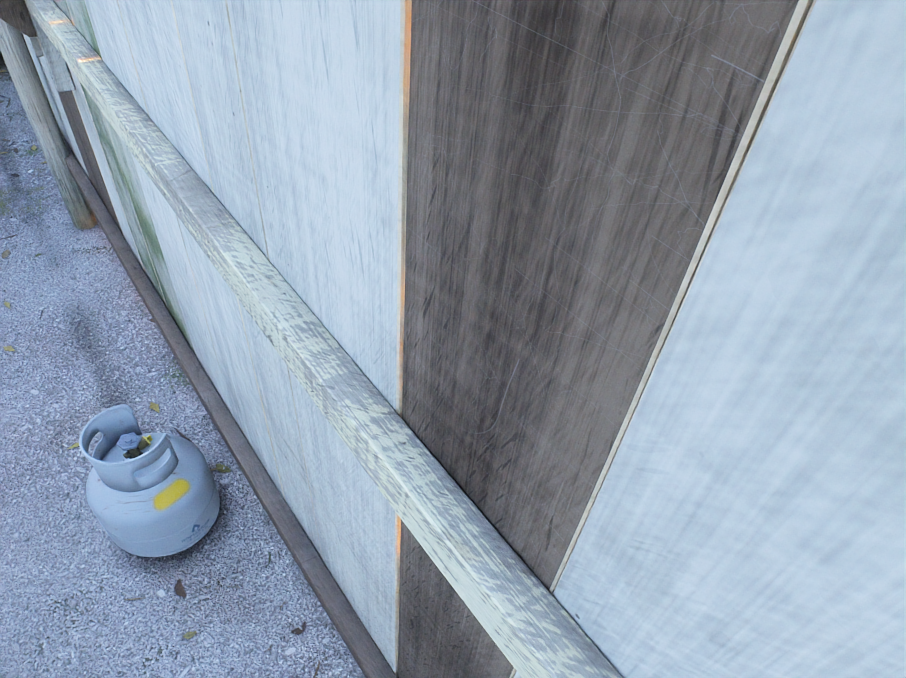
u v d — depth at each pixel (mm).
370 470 697
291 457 1339
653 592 430
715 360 307
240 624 1776
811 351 263
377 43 439
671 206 294
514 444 512
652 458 375
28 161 3480
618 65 287
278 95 621
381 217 542
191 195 971
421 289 537
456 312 504
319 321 788
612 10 277
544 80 328
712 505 349
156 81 1013
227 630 1760
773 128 238
